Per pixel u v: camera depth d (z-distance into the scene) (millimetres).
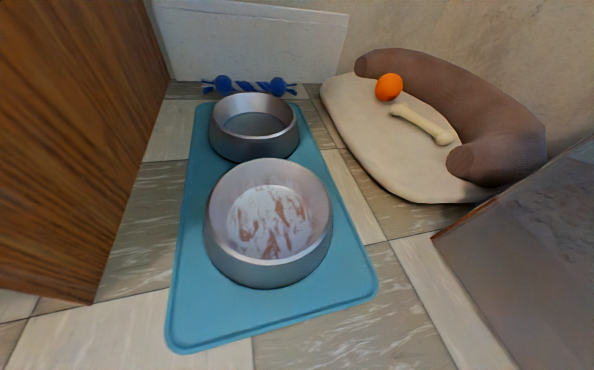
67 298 195
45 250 179
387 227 338
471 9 538
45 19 203
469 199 349
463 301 276
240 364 207
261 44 547
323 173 397
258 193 338
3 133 157
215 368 203
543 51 421
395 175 356
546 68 420
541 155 315
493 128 355
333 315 245
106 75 290
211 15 477
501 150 308
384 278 282
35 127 182
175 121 450
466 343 244
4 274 148
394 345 234
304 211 326
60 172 202
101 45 286
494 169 309
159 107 469
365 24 585
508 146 308
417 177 348
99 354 199
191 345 208
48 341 200
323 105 583
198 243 277
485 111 398
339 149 459
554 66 409
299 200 339
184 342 209
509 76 478
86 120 243
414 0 567
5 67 163
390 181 350
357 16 564
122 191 298
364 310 253
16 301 217
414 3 573
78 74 238
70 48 231
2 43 163
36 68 189
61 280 191
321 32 560
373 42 630
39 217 177
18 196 163
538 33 425
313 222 312
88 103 249
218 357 208
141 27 420
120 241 270
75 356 196
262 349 217
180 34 490
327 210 274
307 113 543
